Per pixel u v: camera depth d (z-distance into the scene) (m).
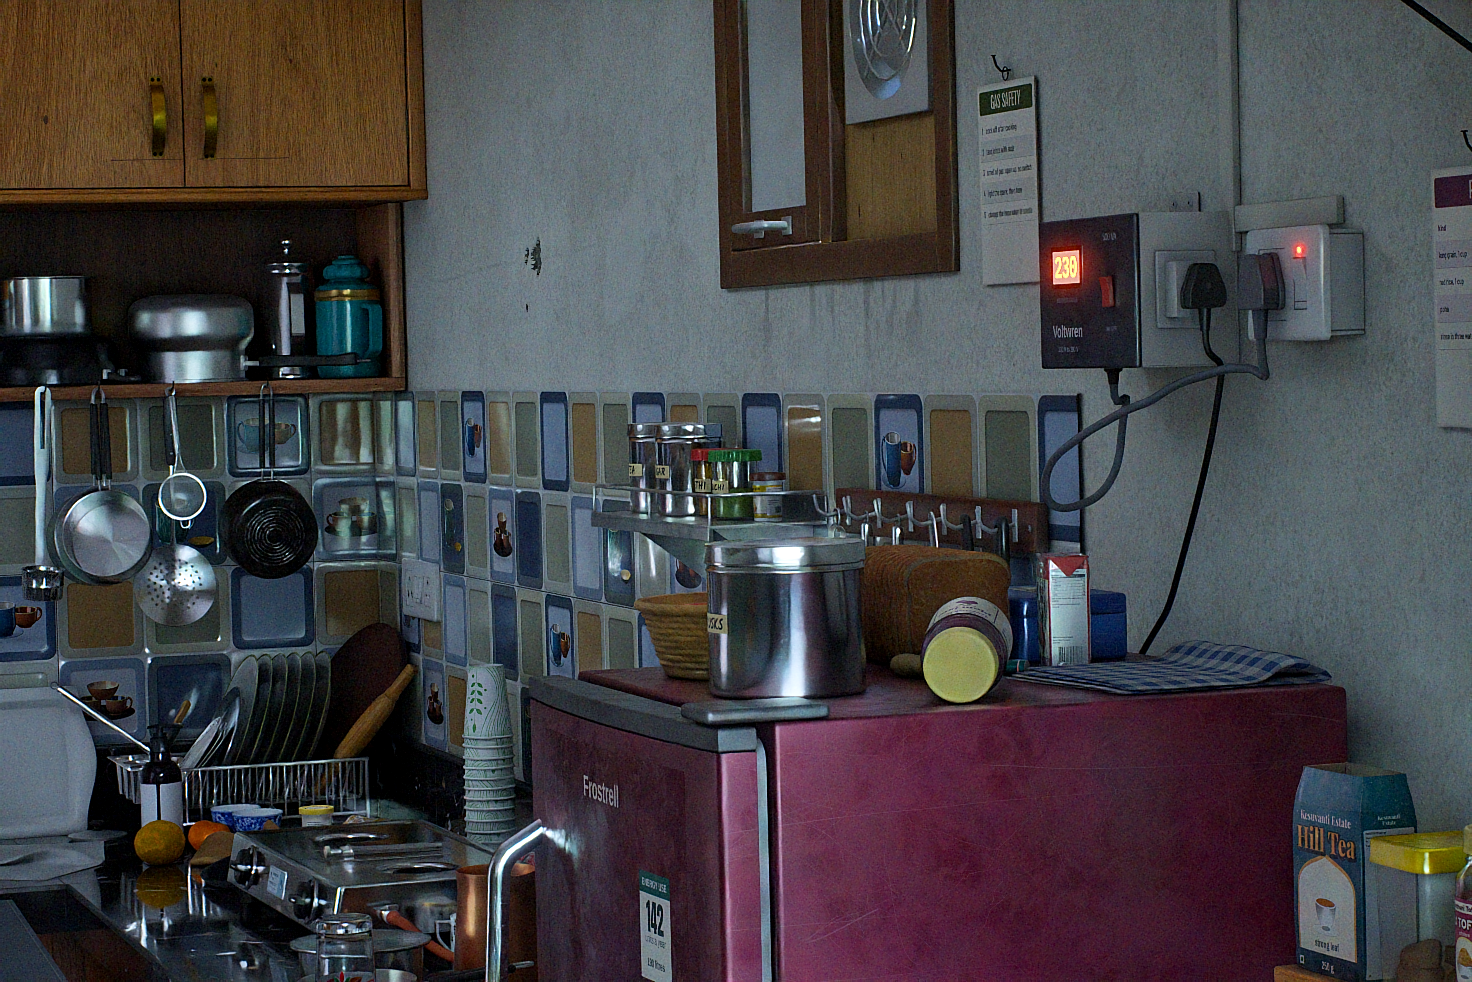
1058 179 3.619
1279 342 3.188
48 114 5.802
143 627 6.282
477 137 5.699
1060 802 2.919
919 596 3.224
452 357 5.895
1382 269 3.012
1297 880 2.857
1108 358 3.278
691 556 4.644
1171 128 3.375
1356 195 3.049
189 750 6.205
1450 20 2.894
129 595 6.272
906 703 2.955
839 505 4.172
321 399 6.375
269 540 6.053
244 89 5.908
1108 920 2.937
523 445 5.492
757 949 2.835
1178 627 3.399
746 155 4.498
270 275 6.214
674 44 4.753
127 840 6.084
